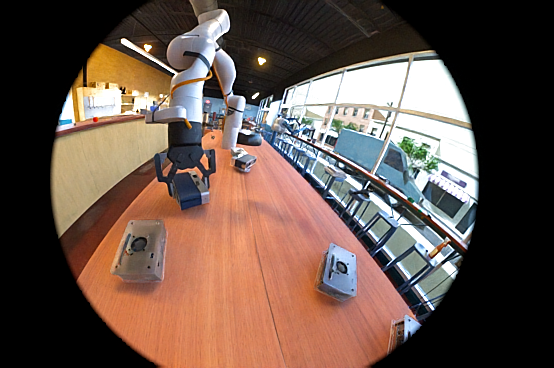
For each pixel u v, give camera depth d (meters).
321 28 1.656
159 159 0.194
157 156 0.189
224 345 0.072
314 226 0.312
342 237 0.290
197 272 0.148
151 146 2.318
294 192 0.457
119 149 1.314
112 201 1.052
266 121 8.834
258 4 1.294
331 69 2.574
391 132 1.375
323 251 0.240
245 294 0.139
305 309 0.128
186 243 0.184
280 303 0.135
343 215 2.238
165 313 0.081
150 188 0.266
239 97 0.586
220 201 0.314
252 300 0.133
